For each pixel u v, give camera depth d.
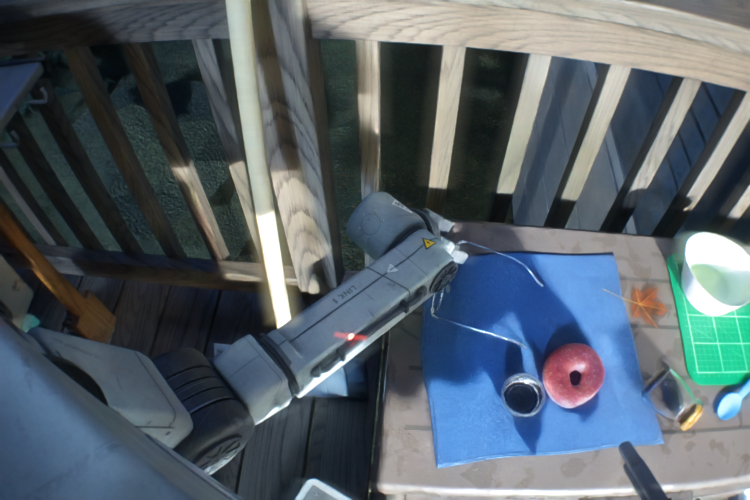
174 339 1.321
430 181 0.972
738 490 0.776
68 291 0.685
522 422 0.685
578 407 0.696
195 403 0.374
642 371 0.725
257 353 0.440
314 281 1.177
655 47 0.642
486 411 0.694
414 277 0.522
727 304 0.773
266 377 0.428
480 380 0.719
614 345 0.748
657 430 0.672
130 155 0.985
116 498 0.097
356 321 0.484
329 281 1.171
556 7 0.571
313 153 0.841
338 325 0.480
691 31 0.564
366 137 0.892
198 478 0.193
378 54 0.752
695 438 0.664
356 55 0.753
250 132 0.680
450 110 0.828
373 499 1.115
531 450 0.662
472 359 0.736
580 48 0.664
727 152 0.828
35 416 0.105
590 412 0.691
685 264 0.767
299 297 1.401
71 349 0.270
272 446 1.177
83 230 1.212
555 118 3.607
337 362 0.469
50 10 0.590
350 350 0.476
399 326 0.765
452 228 0.864
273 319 1.363
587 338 0.755
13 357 0.113
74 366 0.178
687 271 0.760
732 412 0.677
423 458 0.658
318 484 0.908
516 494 0.634
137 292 1.395
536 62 0.735
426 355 0.738
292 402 1.240
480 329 0.763
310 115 0.774
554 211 1.019
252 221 1.116
